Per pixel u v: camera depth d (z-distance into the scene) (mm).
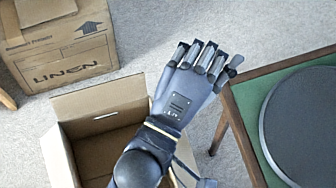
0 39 1667
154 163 865
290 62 1449
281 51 2206
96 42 1877
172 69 864
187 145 1907
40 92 2126
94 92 1738
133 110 1939
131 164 855
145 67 2177
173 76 865
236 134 1402
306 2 2276
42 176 2037
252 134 1389
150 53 2195
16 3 1690
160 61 2185
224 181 2041
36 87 2066
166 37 2218
